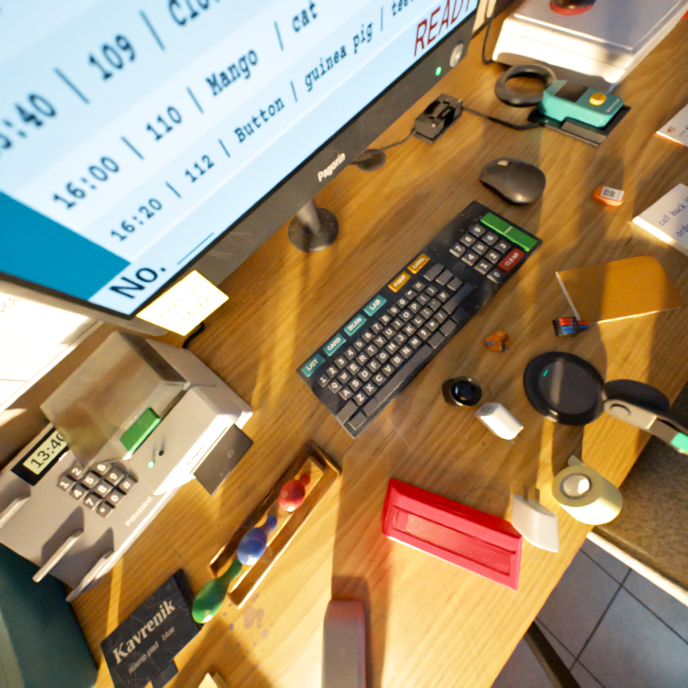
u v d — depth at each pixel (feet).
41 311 0.769
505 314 1.057
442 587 0.811
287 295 1.220
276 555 0.858
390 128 1.483
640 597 2.456
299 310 1.187
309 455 0.969
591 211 1.153
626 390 0.621
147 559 0.944
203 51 0.393
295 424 1.027
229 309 1.238
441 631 0.779
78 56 0.313
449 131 1.416
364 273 1.204
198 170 0.496
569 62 1.303
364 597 0.828
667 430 0.543
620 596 2.477
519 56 1.421
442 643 0.770
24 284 0.414
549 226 1.157
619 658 2.350
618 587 2.502
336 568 0.862
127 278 0.528
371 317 1.074
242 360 1.145
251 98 0.483
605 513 0.682
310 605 0.840
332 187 1.398
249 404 1.078
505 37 1.406
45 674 0.773
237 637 0.838
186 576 0.911
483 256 1.095
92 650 0.878
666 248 1.057
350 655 0.708
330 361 1.037
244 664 0.814
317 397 1.008
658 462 0.871
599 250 1.091
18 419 1.100
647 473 0.869
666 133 1.219
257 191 0.623
